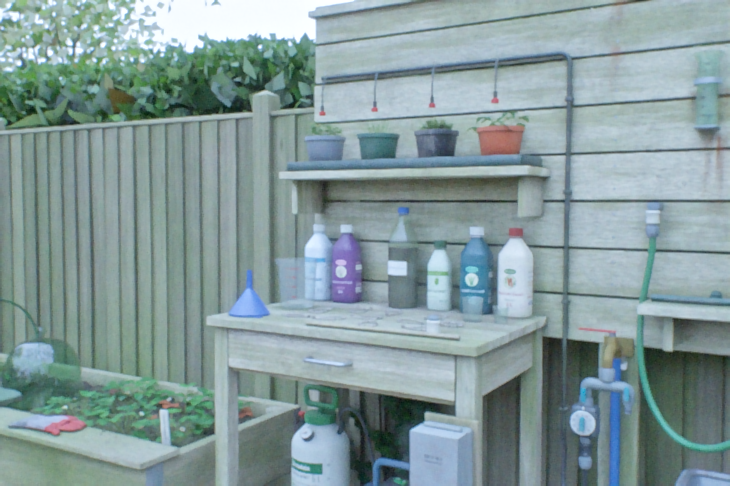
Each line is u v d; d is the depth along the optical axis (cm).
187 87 320.8
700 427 203.6
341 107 237.1
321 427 218.2
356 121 255.7
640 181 190.7
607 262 195.9
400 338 170.5
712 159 181.8
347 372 180.9
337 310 213.6
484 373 171.4
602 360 184.9
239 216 286.2
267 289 277.8
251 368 196.8
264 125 274.9
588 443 187.5
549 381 225.1
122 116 349.7
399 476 253.6
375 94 220.5
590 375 218.4
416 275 218.0
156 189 308.9
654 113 188.2
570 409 221.3
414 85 223.1
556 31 200.1
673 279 187.7
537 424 203.0
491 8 209.4
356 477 262.5
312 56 308.1
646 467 211.9
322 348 184.5
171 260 306.2
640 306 176.3
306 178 222.5
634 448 194.6
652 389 209.8
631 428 194.8
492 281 207.5
